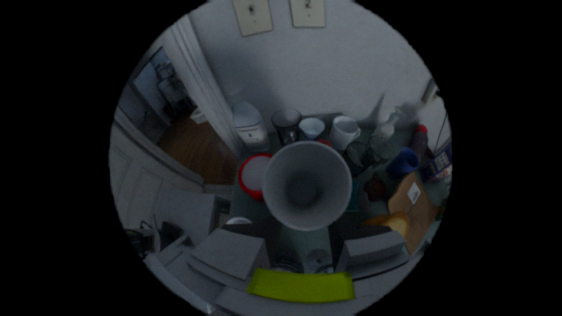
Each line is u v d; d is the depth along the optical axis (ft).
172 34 0.316
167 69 6.310
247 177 0.883
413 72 0.499
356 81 0.818
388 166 0.895
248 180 0.867
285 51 0.668
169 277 0.487
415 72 0.484
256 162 0.949
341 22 0.403
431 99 0.549
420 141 0.790
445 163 0.397
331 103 1.075
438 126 0.910
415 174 0.810
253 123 0.940
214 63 0.694
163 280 0.427
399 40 0.317
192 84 0.769
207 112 1.080
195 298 0.404
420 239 0.426
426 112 0.819
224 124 1.259
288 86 0.943
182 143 6.404
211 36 0.486
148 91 5.750
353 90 0.906
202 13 0.287
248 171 0.912
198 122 7.205
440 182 0.602
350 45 0.549
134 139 1.465
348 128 1.145
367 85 0.825
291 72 0.825
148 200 1.688
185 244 0.183
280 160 0.378
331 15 0.372
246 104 0.841
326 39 0.551
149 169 1.876
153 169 2.009
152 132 7.189
